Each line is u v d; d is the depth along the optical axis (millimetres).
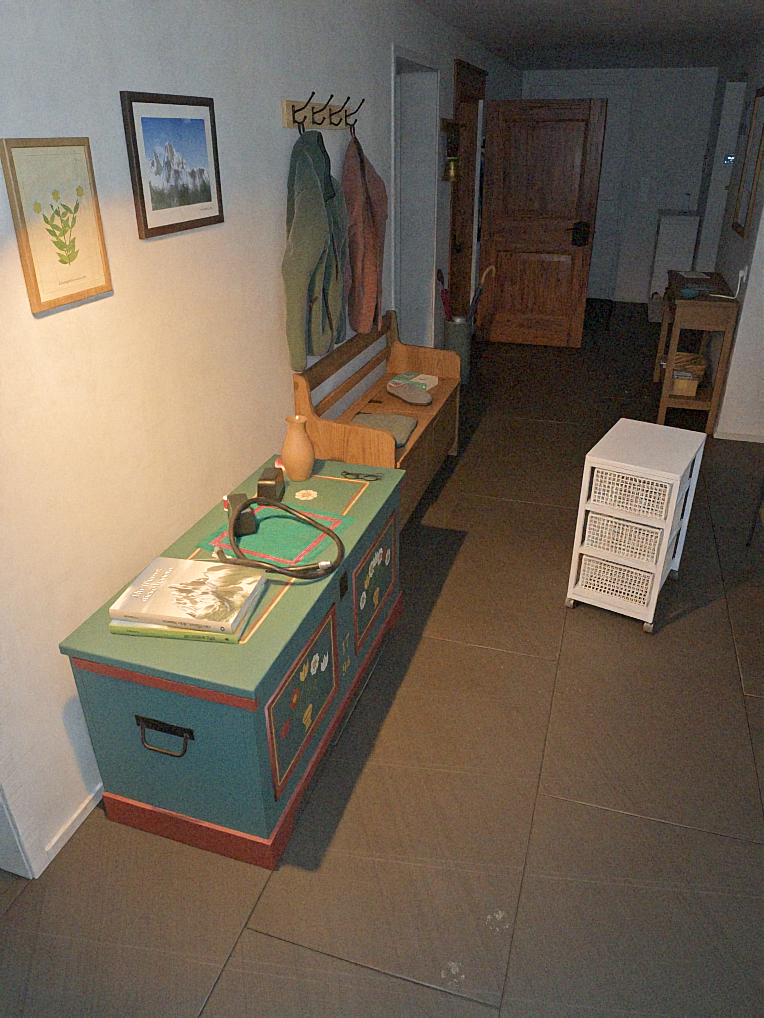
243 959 1588
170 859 1818
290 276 2540
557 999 1501
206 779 1723
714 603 2797
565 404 4897
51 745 1776
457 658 2524
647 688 2370
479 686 2393
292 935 1638
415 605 2812
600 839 1857
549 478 3840
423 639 2622
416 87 4336
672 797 1971
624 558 2561
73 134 1570
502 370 5624
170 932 1644
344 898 1720
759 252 3837
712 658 2501
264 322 2578
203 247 2134
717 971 1543
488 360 5878
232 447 2477
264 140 2392
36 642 1681
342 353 3239
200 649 1628
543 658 2520
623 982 1529
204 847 1836
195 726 1646
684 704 2299
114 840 1868
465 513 3494
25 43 1406
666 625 2676
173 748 1710
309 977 1552
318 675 1953
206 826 1791
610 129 7294
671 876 1756
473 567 3056
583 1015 1471
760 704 2292
